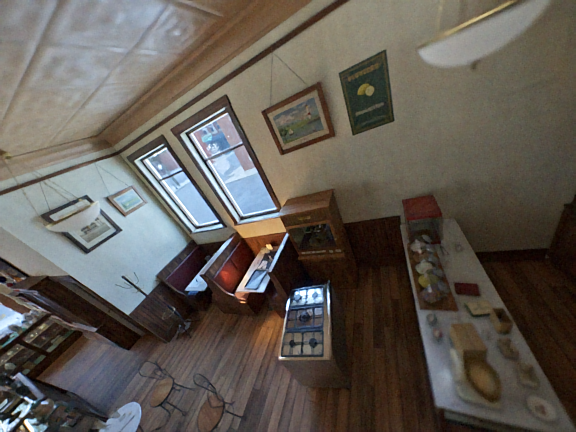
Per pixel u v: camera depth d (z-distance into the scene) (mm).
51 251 2850
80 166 3235
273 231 3816
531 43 1577
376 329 2711
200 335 3876
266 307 3791
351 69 1999
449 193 2453
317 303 2386
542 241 2476
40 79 1457
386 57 1871
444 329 1670
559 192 2118
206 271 3329
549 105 1754
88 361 4580
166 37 1680
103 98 2175
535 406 1178
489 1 1515
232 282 3759
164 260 4214
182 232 4663
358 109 2191
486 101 1857
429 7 1617
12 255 3350
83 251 3143
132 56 1703
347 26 1824
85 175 3292
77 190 3181
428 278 1945
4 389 3086
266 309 3752
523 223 2413
